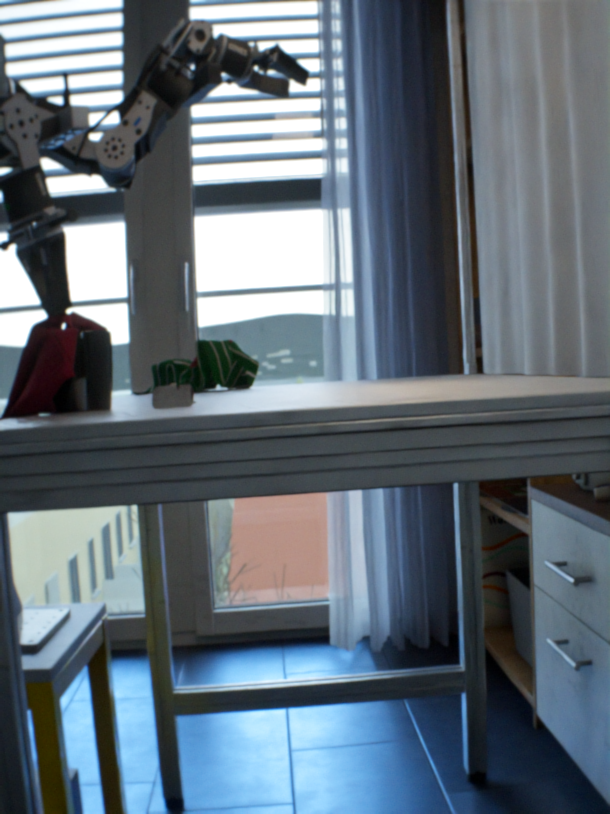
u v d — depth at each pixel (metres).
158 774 2.183
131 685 2.849
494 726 2.404
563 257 1.456
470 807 1.957
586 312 1.342
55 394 1.111
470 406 0.854
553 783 2.043
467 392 0.987
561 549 2.018
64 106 1.116
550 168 1.465
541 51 1.461
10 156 1.058
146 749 2.339
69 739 2.406
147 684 2.856
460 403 0.853
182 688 2.012
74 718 2.563
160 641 1.973
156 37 3.122
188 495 0.836
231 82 1.662
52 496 0.821
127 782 2.137
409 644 3.172
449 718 2.481
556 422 0.871
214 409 0.926
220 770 2.204
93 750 2.331
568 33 1.323
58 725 1.206
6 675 0.825
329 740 2.372
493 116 1.819
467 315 2.043
